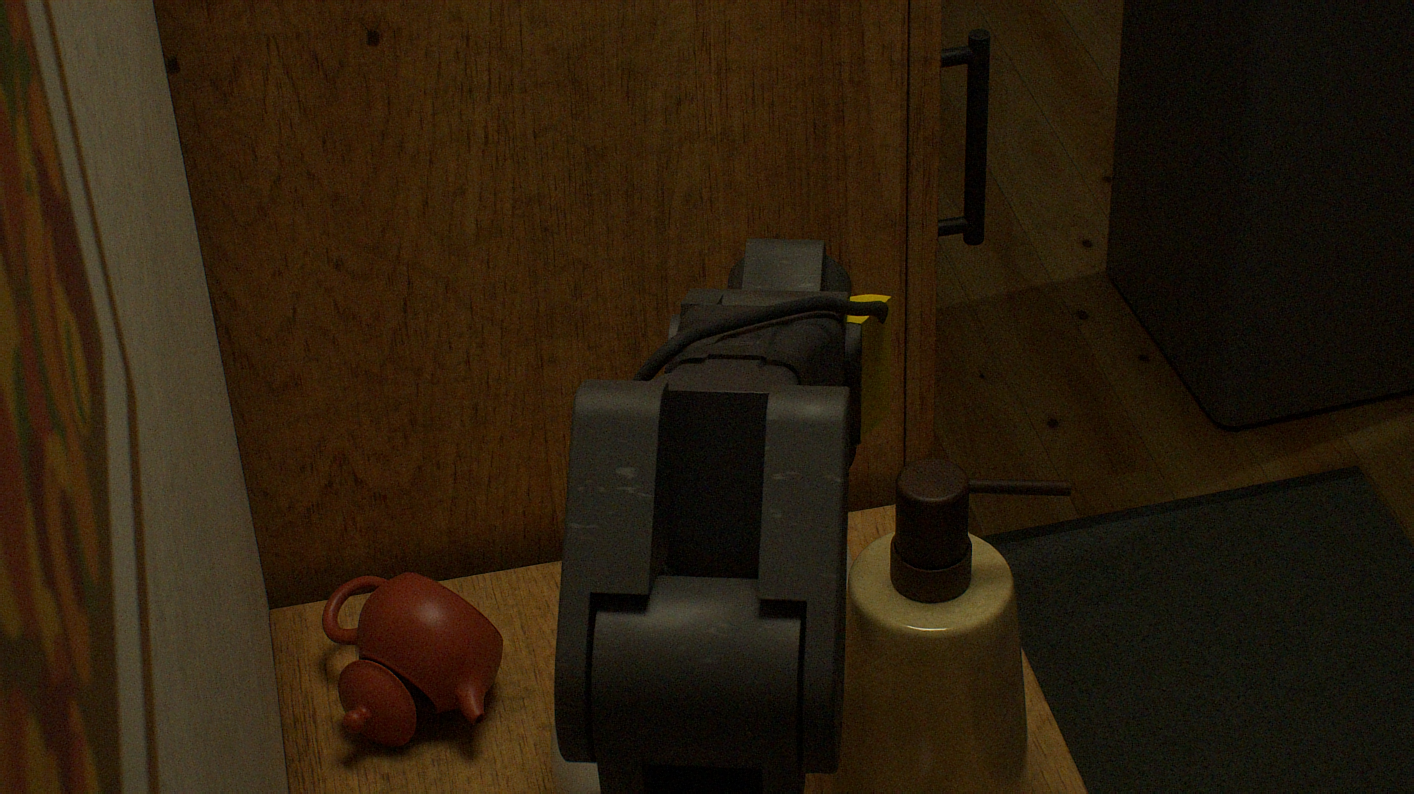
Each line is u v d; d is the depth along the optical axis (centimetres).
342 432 141.3
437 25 127.6
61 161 43.5
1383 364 287.8
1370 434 287.7
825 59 133.3
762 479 86.7
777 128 135.2
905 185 139.1
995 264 317.2
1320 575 268.9
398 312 137.3
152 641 65.8
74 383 39.7
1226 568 270.4
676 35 130.7
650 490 83.4
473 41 128.5
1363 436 287.5
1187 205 283.5
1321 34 258.4
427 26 127.5
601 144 133.6
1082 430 290.6
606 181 135.1
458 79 129.7
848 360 105.5
